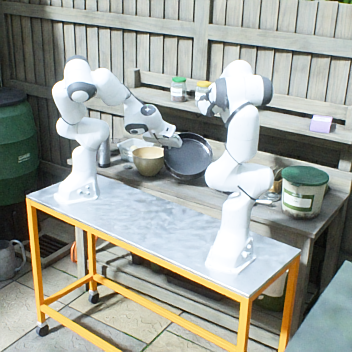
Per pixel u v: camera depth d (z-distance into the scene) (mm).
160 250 2163
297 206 2386
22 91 3596
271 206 2530
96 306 3179
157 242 2221
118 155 3084
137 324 3039
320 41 2619
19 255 3633
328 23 2596
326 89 2708
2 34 3824
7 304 3171
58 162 3976
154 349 2855
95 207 2500
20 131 3458
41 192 2632
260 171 1976
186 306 2906
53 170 3999
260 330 2686
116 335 2948
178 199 2649
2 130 3376
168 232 2302
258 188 1982
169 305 3210
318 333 1248
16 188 3569
